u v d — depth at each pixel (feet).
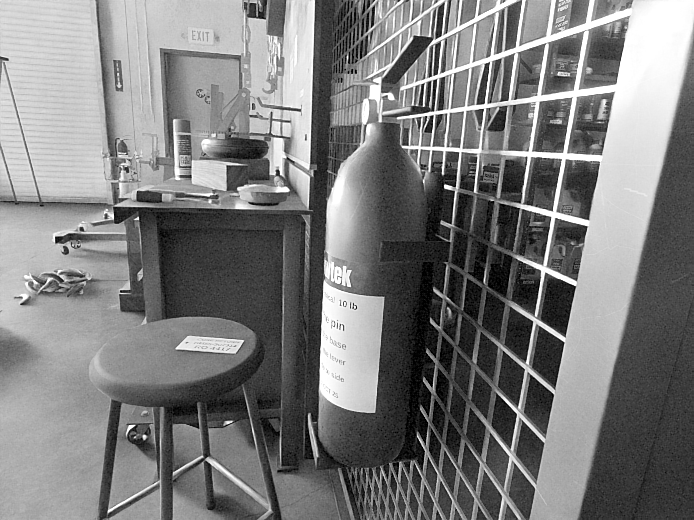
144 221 3.721
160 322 3.214
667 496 1.113
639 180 0.899
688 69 0.805
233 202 4.104
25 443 4.822
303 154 4.239
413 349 1.935
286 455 4.625
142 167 20.771
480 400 6.128
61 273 9.667
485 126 1.671
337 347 1.840
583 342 1.053
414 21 2.349
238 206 3.884
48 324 7.755
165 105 20.232
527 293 10.903
